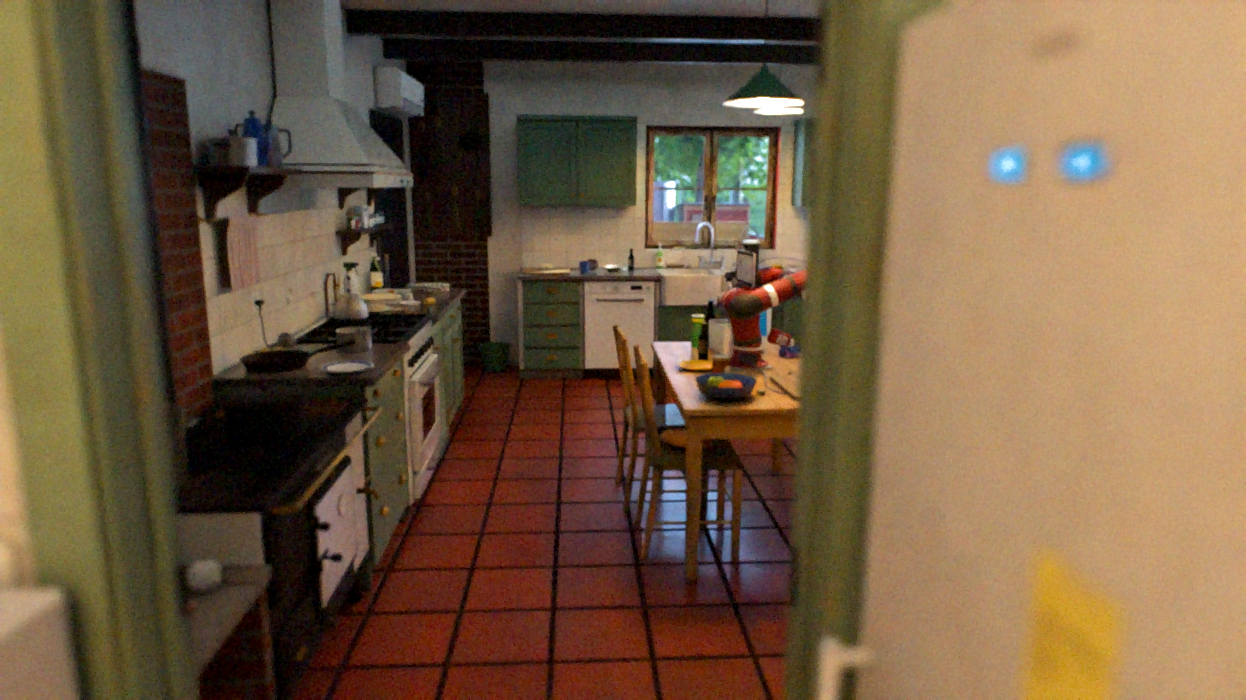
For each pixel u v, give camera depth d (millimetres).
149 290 1079
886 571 942
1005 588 681
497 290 7307
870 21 931
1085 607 573
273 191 3492
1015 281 663
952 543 777
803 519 1152
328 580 2633
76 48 923
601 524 3986
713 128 7267
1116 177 539
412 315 4599
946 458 788
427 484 4508
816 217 1161
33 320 927
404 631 3025
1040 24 626
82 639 1006
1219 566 455
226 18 3317
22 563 997
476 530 3909
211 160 3056
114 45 979
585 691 2674
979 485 724
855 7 963
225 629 1839
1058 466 606
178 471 2231
